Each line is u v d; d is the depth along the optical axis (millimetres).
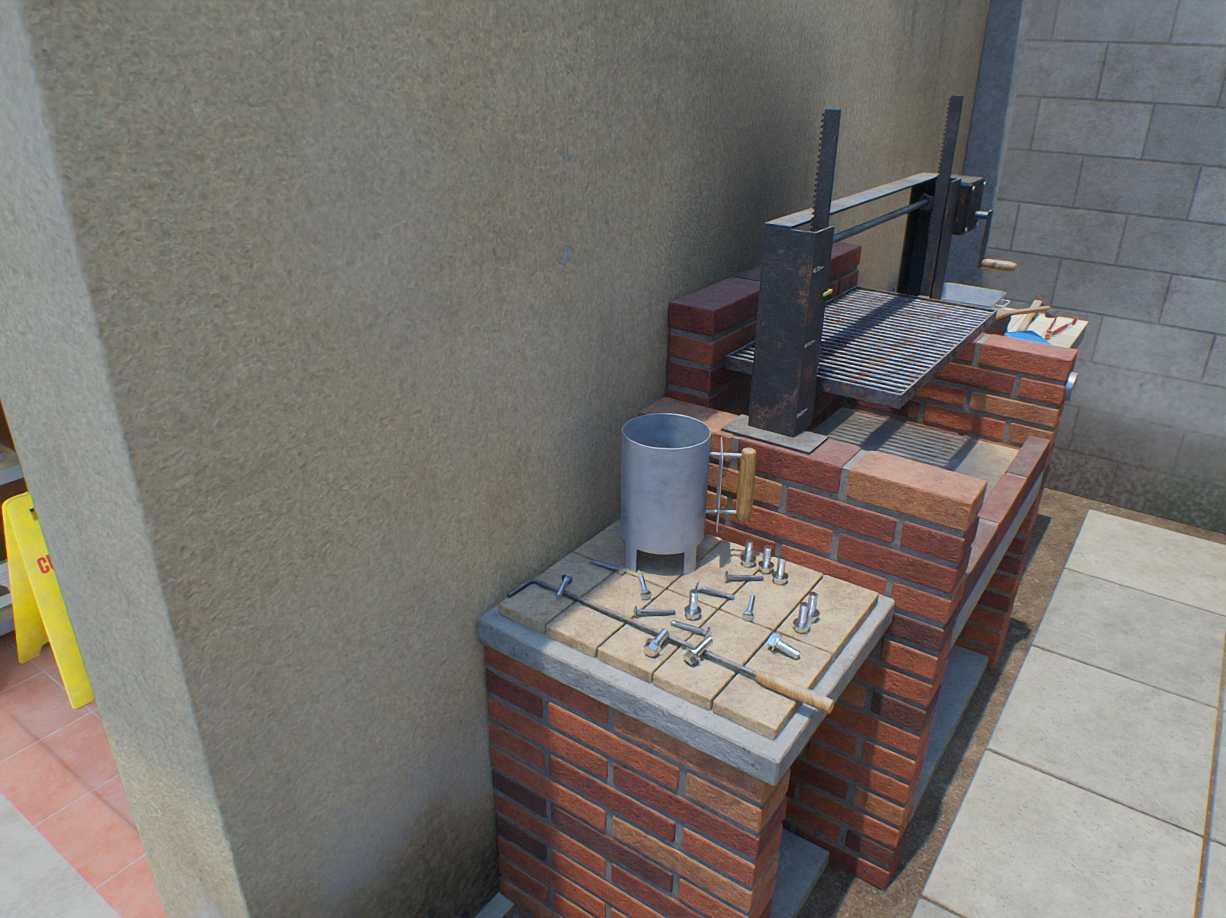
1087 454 3700
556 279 1575
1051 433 2373
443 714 1636
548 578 1716
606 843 1666
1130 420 3555
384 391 1306
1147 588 3128
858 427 2561
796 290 1667
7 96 875
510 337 1512
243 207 1042
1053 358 2303
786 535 1807
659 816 1543
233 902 1368
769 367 1759
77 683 2495
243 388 1107
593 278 1667
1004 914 1934
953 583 1628
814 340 1737
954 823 2167
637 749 1514
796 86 2158
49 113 845
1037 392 2356
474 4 1251
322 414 1222
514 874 1908
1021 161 3456
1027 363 2346
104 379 968
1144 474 3594
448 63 1241
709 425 1853
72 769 2290
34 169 894
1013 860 2066
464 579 1582
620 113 1601
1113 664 2736
